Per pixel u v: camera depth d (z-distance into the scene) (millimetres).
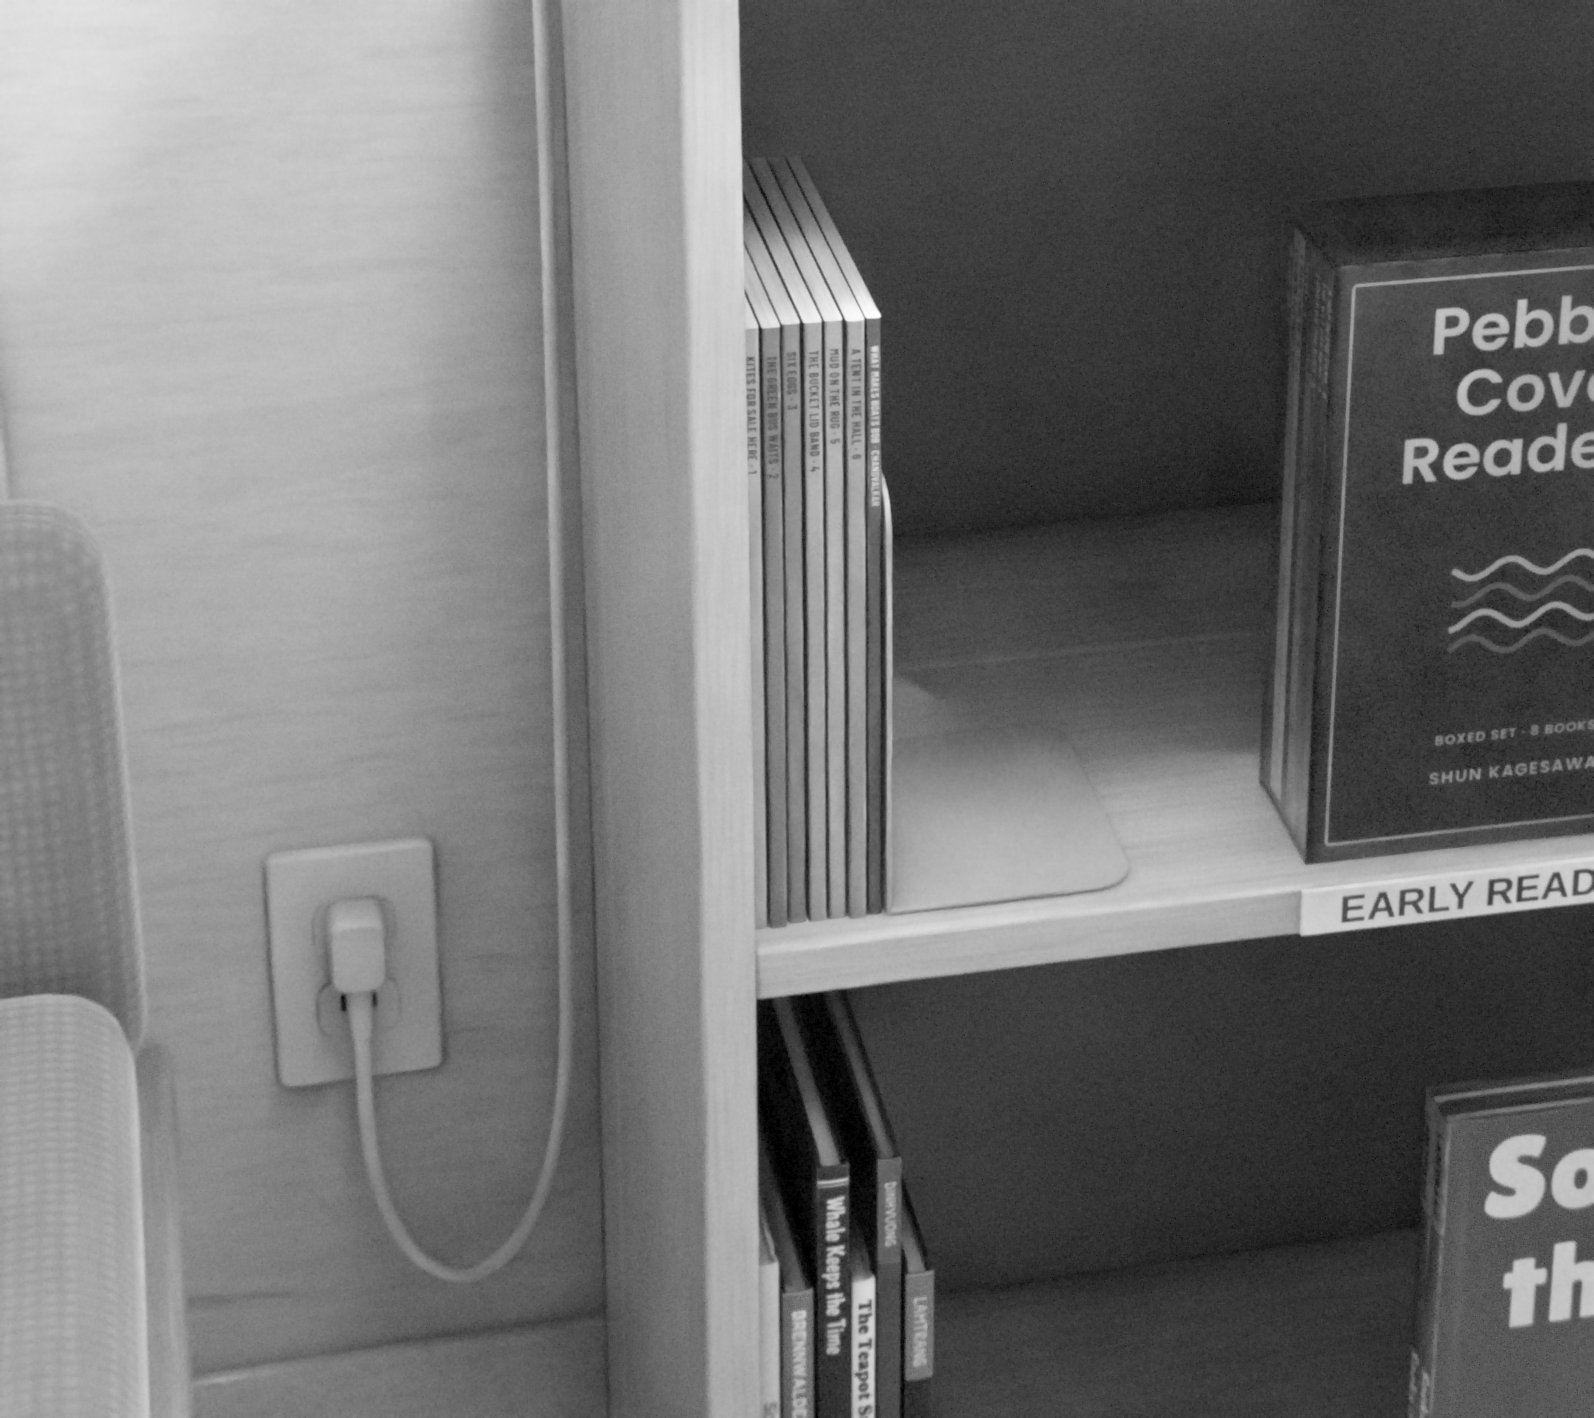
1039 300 1631
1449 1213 1505
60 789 1494
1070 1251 1835
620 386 1443
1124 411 1662
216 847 1665
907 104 1580
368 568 1630
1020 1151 1805
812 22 1556
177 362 1573
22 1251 1354
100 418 1574
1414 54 1628
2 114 1515
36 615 1463
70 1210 1378
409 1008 1713
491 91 1559
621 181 1386
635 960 1552
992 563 1636
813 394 1297
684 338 1259
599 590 1575
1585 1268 1532
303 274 1570
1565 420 1372
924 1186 1799
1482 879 1424
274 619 1628
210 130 1537
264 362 1582
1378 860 1426
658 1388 1587
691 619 1301
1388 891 1415
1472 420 1362
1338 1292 1832
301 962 1691
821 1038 1538
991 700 1529
